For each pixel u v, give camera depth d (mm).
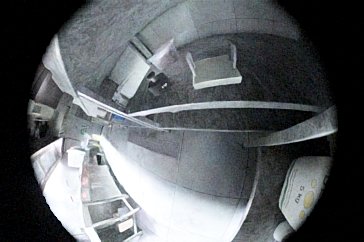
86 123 2763
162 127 623
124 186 950
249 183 344
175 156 719
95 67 177
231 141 522
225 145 536
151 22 234
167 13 182
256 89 123
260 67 123
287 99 74
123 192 925
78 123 2226
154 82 241
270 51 103
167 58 299
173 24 266
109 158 1653
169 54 279
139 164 901
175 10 163
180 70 278
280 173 124
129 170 980
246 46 162
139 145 1018
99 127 3668
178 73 275
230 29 224
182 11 170
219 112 445
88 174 684
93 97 201
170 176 655
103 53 156
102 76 411
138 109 330
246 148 448
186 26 278
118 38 160
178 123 561
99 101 232
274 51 92
